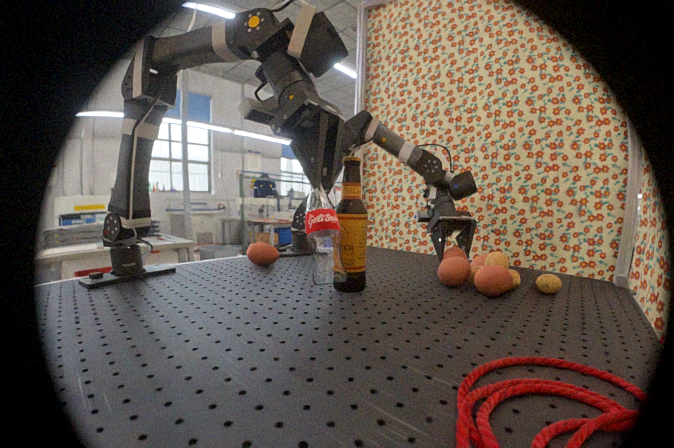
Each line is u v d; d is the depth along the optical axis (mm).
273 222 3720
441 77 860
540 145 720
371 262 793
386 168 1071
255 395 213
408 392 224
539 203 750
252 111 393
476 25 758
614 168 607
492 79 763
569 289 562
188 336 305
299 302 434
